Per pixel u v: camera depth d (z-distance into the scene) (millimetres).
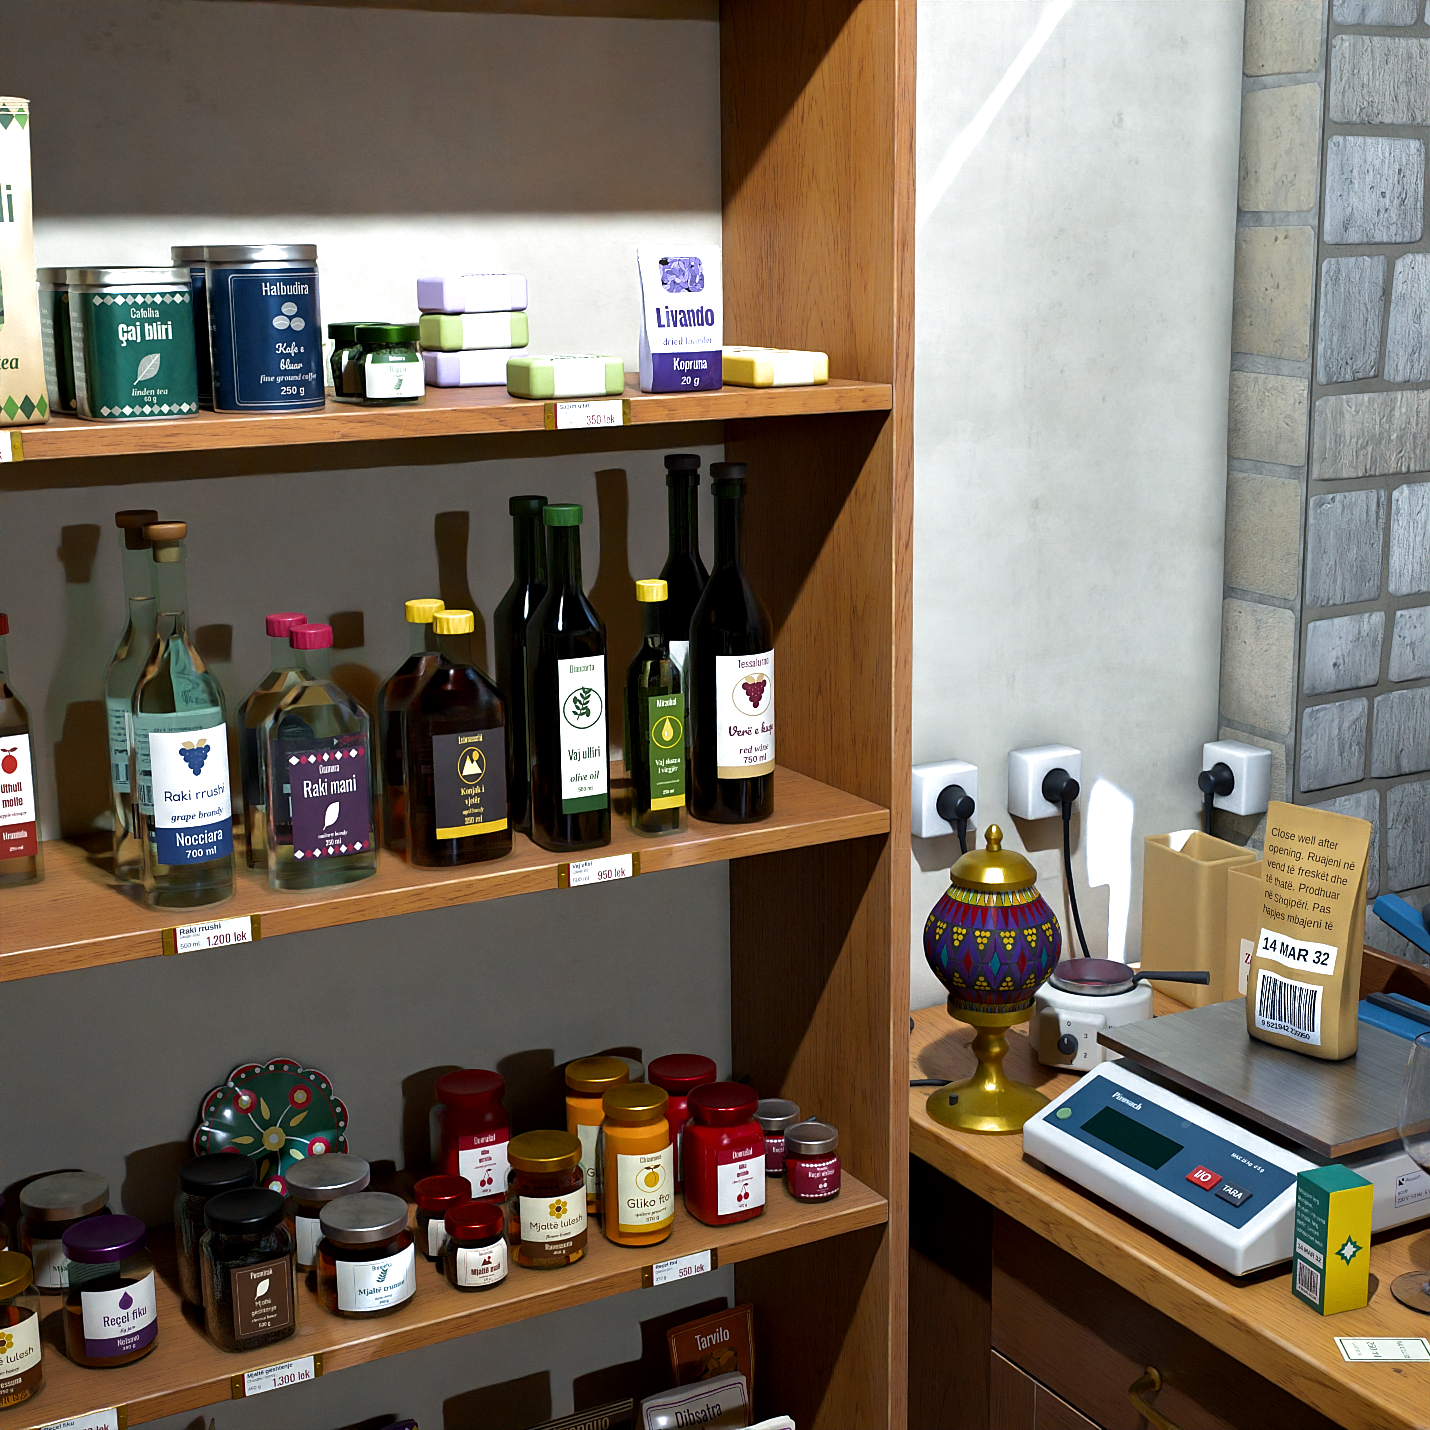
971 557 2323
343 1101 2071
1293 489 2383
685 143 2063
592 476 2079
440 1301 1850
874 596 1935
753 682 1883
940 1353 2186
